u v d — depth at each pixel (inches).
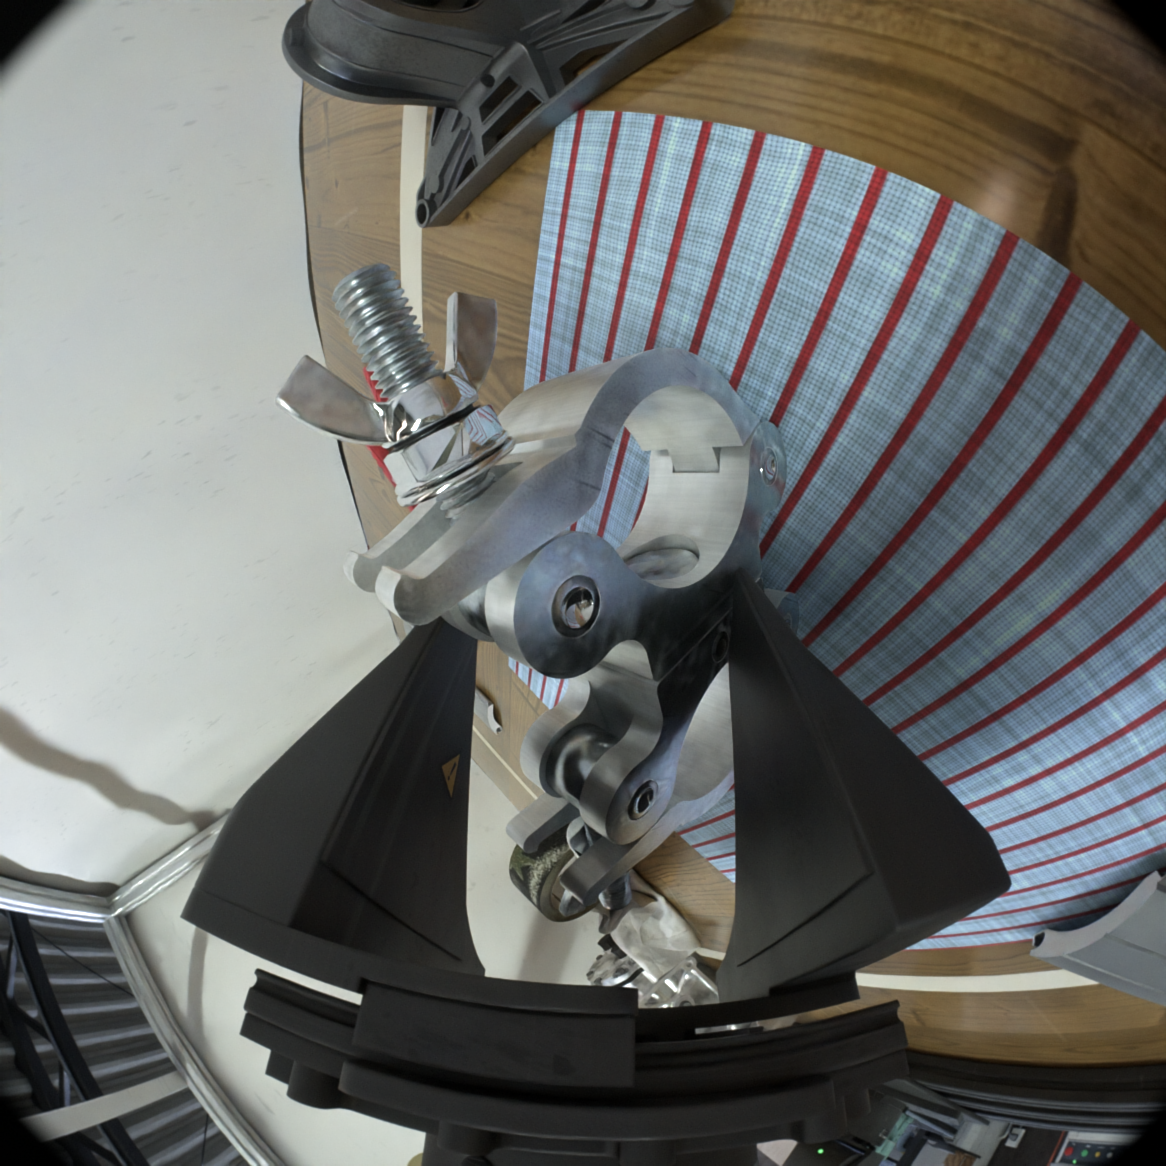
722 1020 2.24
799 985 2.39
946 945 5.29
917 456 3.23
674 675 3.38
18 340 4.61
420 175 5.55
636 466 5.87
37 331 5.02
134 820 17.09
